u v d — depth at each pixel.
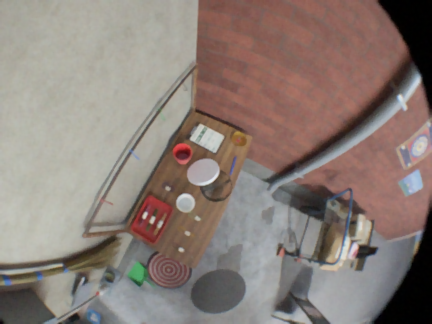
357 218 0.770
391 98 0.168
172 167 0.943
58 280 0.325
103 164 0.461
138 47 0.351
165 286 0.923
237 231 1.446
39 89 0.166
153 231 0.802
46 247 0.274
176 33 0.465
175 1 0.336
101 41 0.236
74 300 0.368
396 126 0.223
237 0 0.365
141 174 0.799
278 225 1.448
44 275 0.219
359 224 0.724
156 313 1.078
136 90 0.455
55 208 0.301
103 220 0.584
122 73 0.357
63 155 0.289
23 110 0.150
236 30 0.501
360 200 0.848
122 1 0.200
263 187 1.614
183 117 1.046
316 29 0.292
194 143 1.000
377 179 0.542
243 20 0.441
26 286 0.153
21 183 0.184
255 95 0.782
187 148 0.913
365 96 0.329
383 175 0.469
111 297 1.119
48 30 0.113
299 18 0.300
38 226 0.243
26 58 0.108
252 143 1.187
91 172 0.416
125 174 0.633
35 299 0.143
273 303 1.071
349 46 0.236
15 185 0.168
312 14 0.248
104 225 0.606
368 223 0.719
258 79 0.681
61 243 0.343
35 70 0.138
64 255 0.362
